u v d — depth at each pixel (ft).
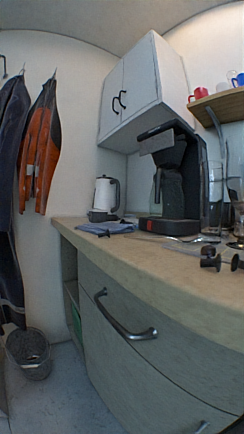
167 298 0.430
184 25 1.665
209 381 0.304
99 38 2.644
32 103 2.299
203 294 0.332
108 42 2.826
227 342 0.229
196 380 0.357
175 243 0.949
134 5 1.442
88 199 3.291
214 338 0.266
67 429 0.691
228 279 0.385
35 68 2.127
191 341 0.439
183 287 0.389
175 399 0.405
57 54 2.357
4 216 1.795
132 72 2.106
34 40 1.828
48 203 2.762
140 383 0.658
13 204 2.320
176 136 1.313
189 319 0.349
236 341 0.207
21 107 1.863
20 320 2.124
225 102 1.211
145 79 1.828
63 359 2.348
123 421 0.780
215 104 1.331
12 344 1.744
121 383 0.851
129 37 2.614
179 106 1.843
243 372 0.197
